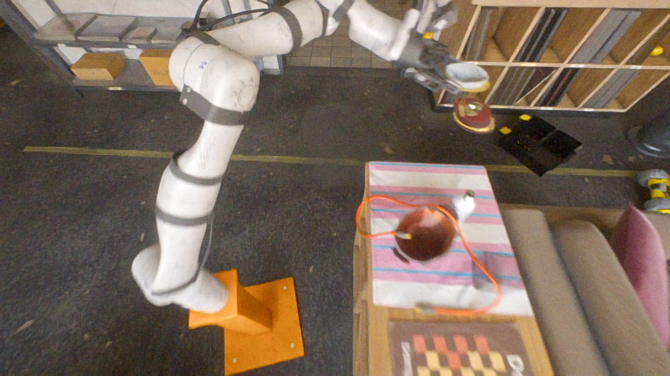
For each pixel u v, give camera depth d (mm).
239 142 2054
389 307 669
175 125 2168
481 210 816
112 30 1983
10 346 1317
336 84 2436
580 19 1639
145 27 2005
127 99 2360
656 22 1538
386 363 605
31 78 2554
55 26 2000
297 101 2312
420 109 2233
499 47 1872
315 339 1315
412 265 726
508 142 1900
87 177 1888
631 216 886
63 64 2486
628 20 1525
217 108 355
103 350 1302
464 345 618
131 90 2430
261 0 499
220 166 427
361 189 1799
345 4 503
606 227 1007
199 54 343
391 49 507
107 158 1983
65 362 1277
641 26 1615
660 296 763
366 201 836
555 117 2157
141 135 2111
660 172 1685
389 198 835
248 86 369
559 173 1849
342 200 1754
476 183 871
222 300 757
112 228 1665
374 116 2190
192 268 535
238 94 362
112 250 1585
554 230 802
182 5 2077
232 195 1787
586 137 2032
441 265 725
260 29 424
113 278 1494
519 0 1437
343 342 1306
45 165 1954
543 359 605
